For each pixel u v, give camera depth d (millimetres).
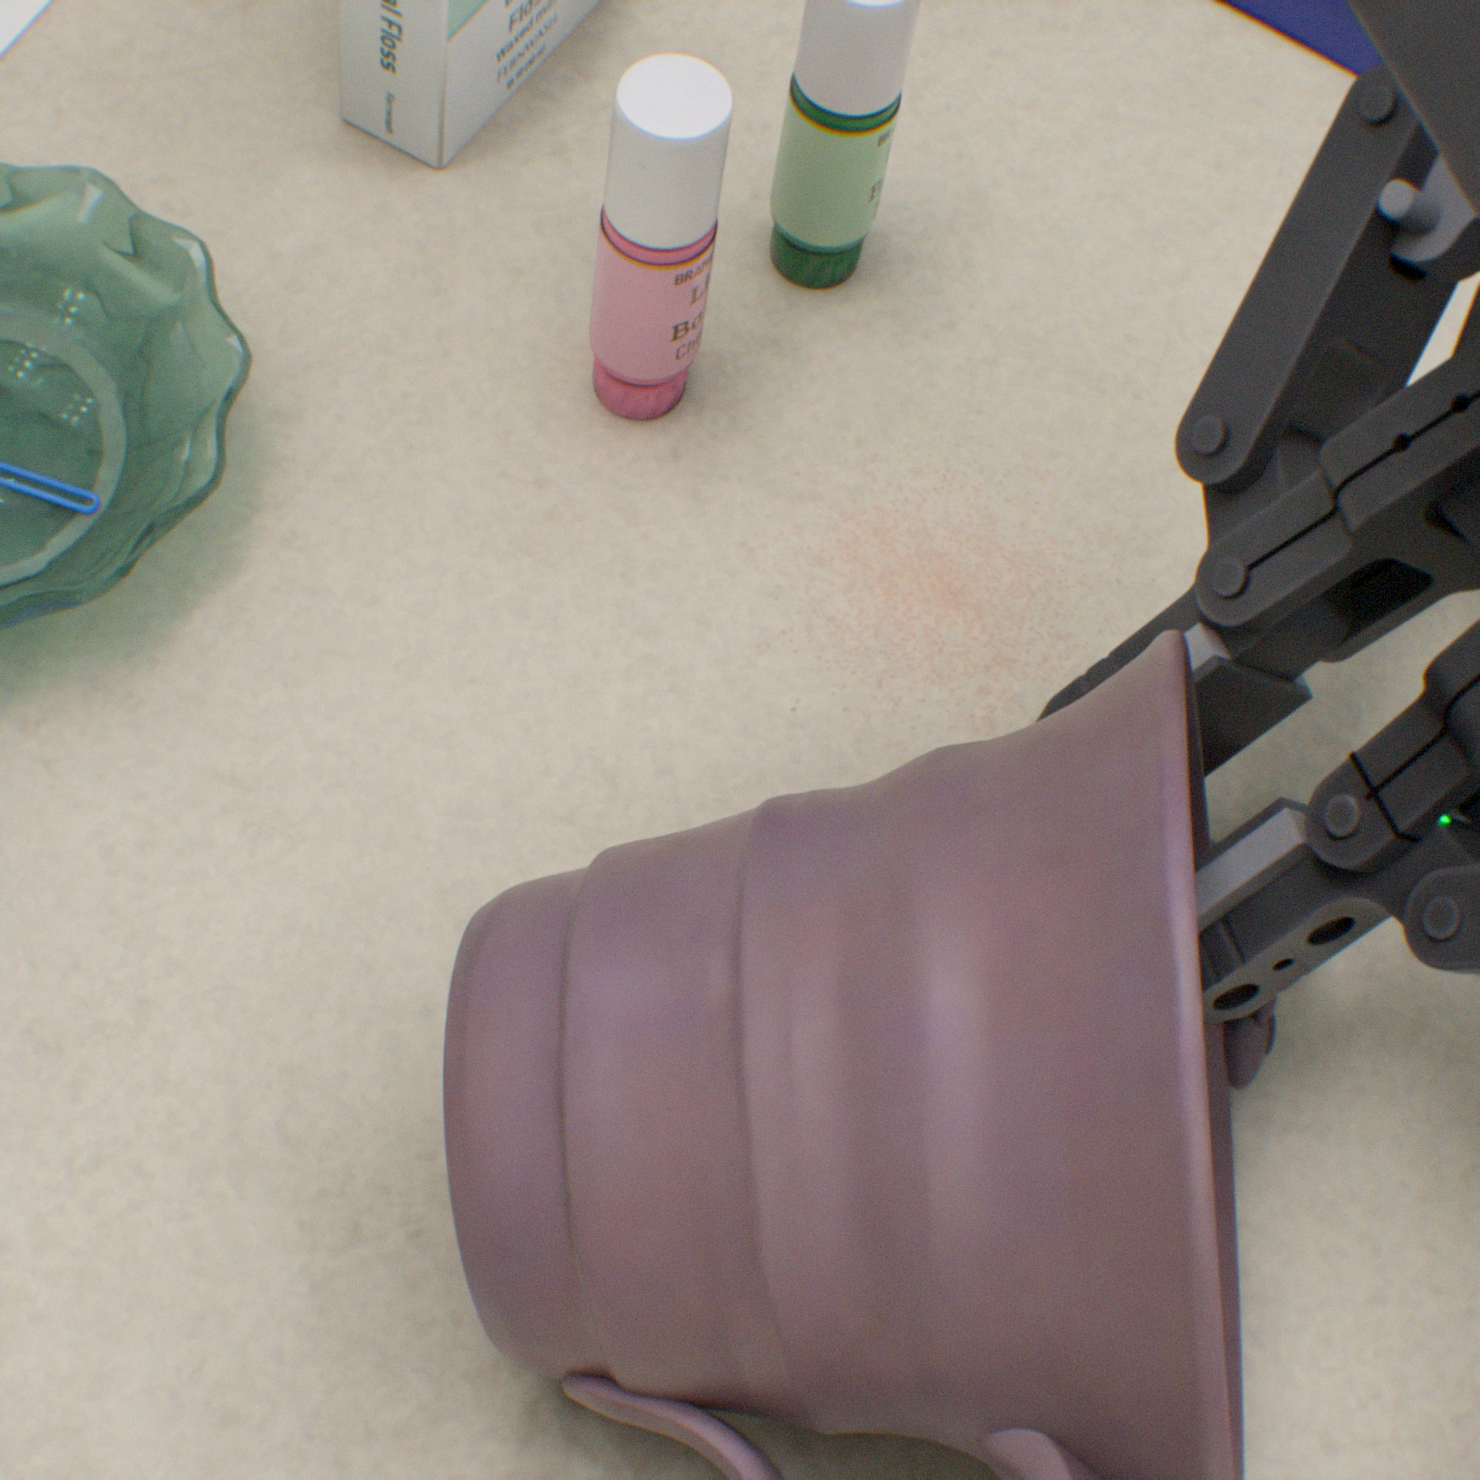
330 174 473
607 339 439
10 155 470
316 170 473
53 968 406
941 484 455
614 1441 383
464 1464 380
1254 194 487
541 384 457
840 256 464
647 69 402
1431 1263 403
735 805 427
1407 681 446
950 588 446
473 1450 381
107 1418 379
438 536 443
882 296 470
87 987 406
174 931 411
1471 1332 399
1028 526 453
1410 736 354
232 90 479
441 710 430
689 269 423
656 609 440
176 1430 379
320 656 432
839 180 444
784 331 465
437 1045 406
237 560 438
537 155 478
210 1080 401
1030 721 437
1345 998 421
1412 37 265
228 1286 388
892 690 437
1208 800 434
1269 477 380
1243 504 382
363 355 457
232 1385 382
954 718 436
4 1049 400
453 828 421
